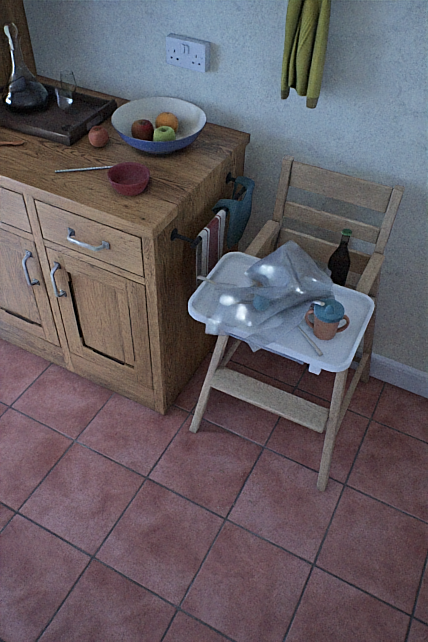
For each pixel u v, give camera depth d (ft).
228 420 7.122
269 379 7.602
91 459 6.687
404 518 6.277
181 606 5.578
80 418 7.086
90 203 5.216
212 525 6.160
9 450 6.743
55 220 5.665
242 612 5.554
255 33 5.528
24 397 7.289
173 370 6.866
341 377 5.665
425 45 4.890
